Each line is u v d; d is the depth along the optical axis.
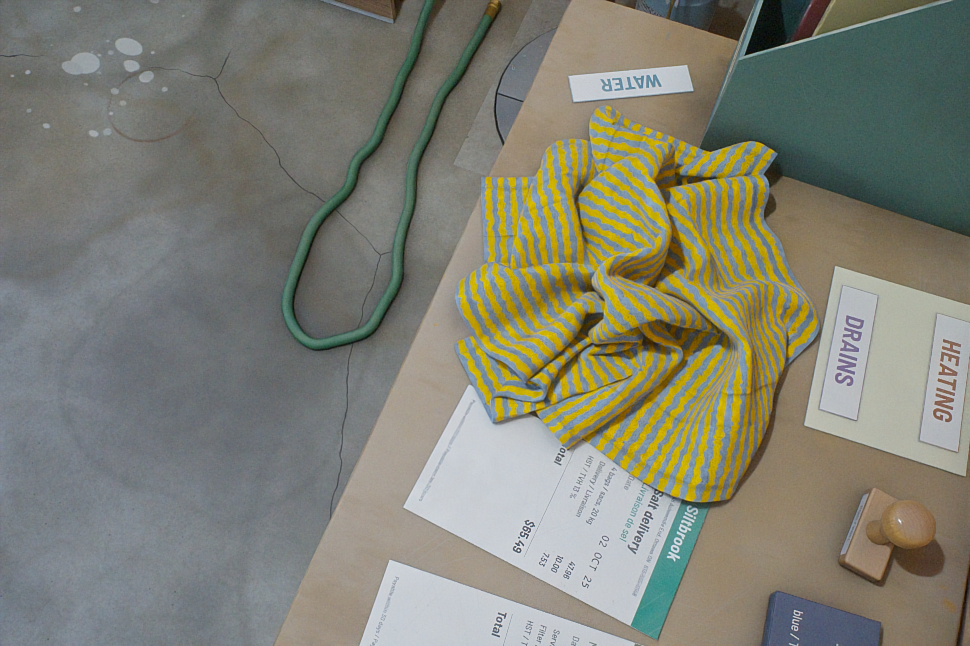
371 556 0.545
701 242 0.592
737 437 0.539
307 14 1.799
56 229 1.594
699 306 0.556
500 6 1.809
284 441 1.437
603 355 0.590
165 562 1.359
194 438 1.438
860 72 0.535
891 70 0.524
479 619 0.529
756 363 0.556
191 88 1.722
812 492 0.562
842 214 0.644
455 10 1.804
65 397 1.466
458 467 0.566
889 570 0.542
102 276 1.556
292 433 1.442
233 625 1.322
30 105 1.705
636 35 0.711
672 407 0.582
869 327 0.605
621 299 0.536
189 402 1.463
